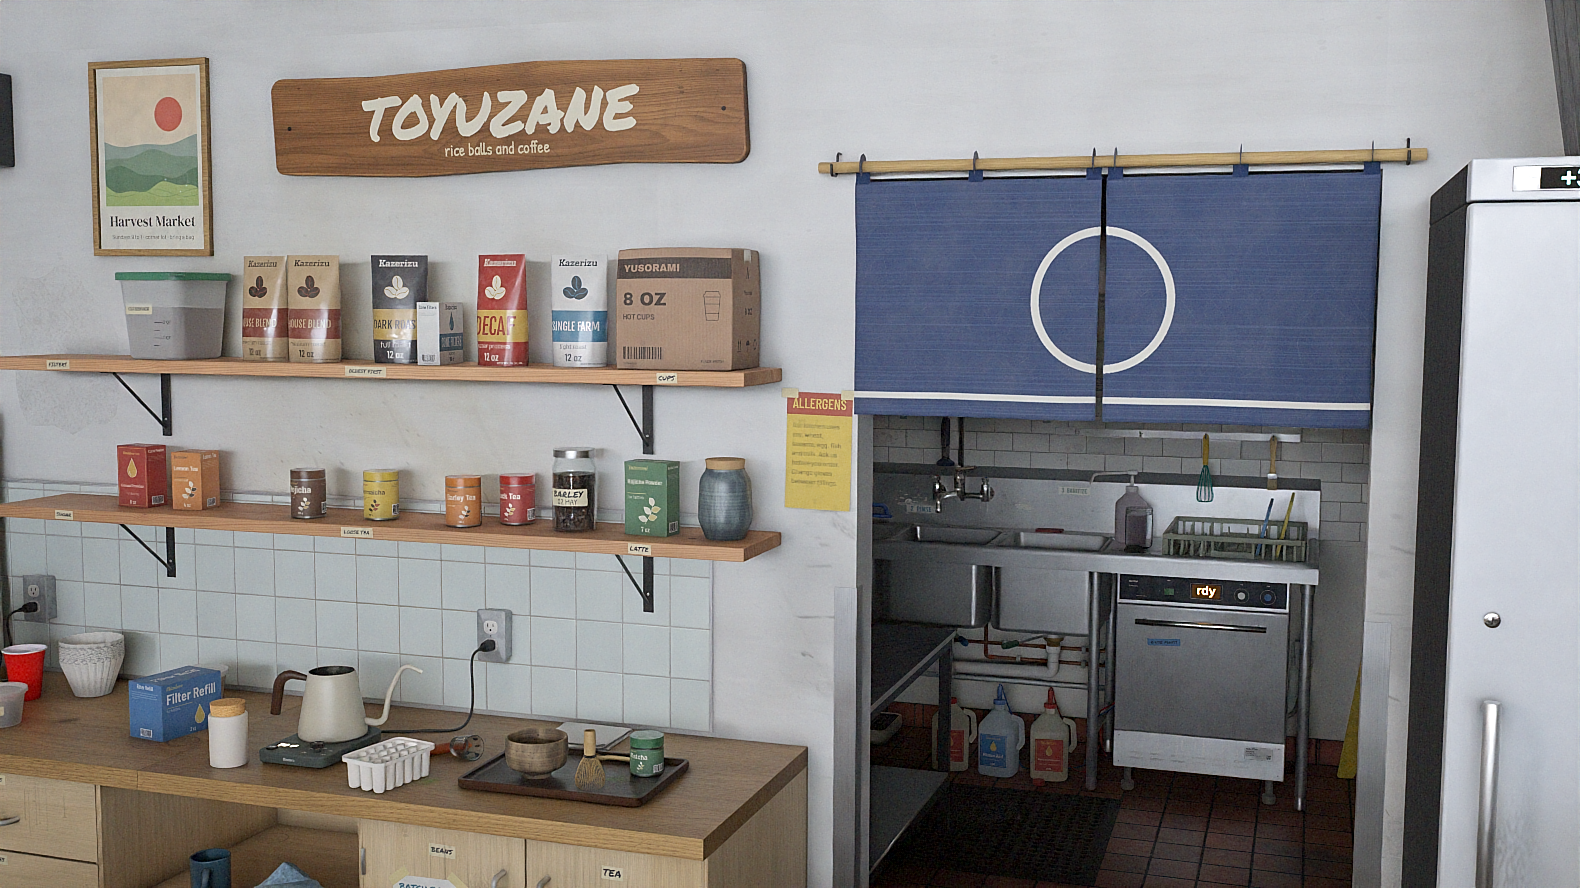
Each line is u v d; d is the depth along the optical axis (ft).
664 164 10.715
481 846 9.444
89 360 11.463
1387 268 9.316
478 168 11.068
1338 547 20.152
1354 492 20.029
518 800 9.571
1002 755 19.786
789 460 10.614
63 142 12.303
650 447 10.908
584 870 9.234
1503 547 6.827
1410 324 9.303
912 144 10.159
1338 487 20.084
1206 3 9.508
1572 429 6.699
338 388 11.701
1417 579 9.079
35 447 12.657
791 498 10.630
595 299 10.538
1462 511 6.866
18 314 12.592
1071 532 20.901
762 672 10.818
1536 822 6.882
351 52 11.414
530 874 9.353
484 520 11.136
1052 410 9.872
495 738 10.907
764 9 10.395
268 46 11.633
